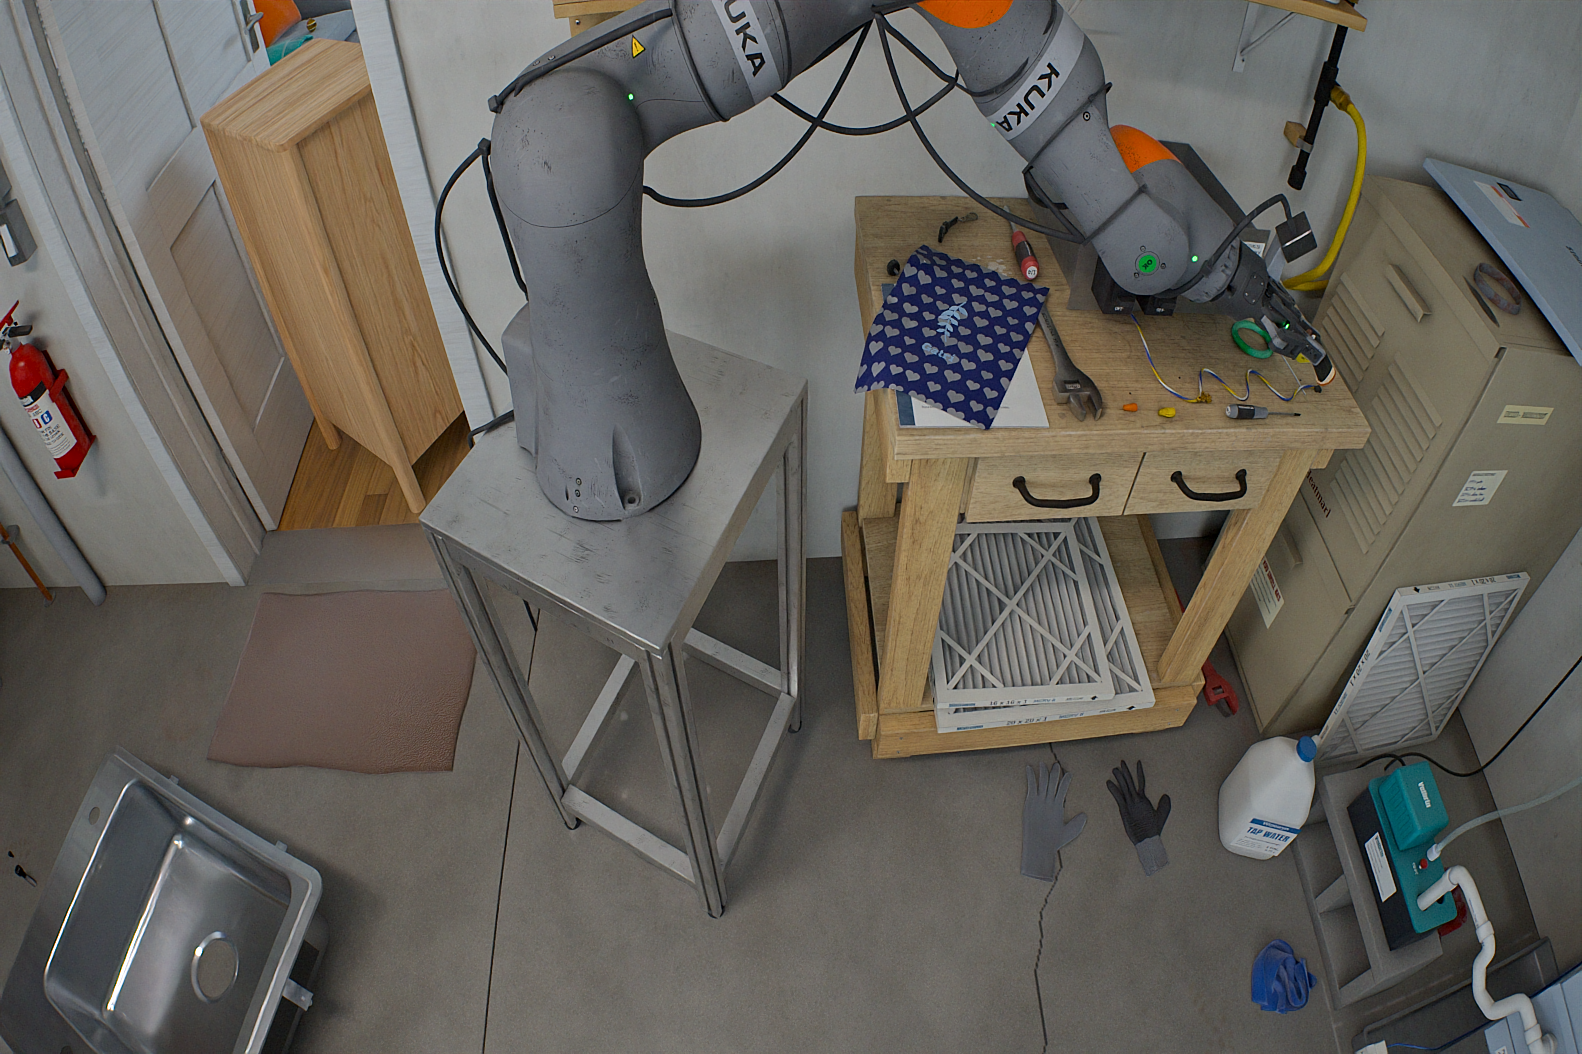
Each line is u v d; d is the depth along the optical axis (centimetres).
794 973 144.4
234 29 178.3
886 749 159.6
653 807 163.6
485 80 118.1
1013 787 166.5
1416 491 117.5
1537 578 139.5
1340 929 140.4
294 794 160.5
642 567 94.0
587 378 87.6
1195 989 139.6
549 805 163.1
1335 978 134.6
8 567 183.3
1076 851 157.8
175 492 168.5
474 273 141.9
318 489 215.3
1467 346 102.4
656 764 169.3
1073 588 169.1
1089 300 118.3
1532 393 100.8
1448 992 126.2
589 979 142.5
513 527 97.4
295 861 131.0
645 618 89.8
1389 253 120.1
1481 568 133.6
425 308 191.5
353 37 370.7
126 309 142.3
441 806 161.6
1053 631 163.5
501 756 169.2
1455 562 131.0
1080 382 106.7
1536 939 133.7
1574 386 99.8
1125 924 148.3
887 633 142.6
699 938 148.0
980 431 103.1
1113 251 80.7
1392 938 121.4
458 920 147.5
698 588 94.1
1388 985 128.6
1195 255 81.7
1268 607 167.7
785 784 167.2
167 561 187.4
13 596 188.0
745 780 152.7
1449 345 106.7
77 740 161.9
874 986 143.0
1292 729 170.2
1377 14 112.0
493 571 96.9
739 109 77.2
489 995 139.8
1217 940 144.9
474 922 147.6
